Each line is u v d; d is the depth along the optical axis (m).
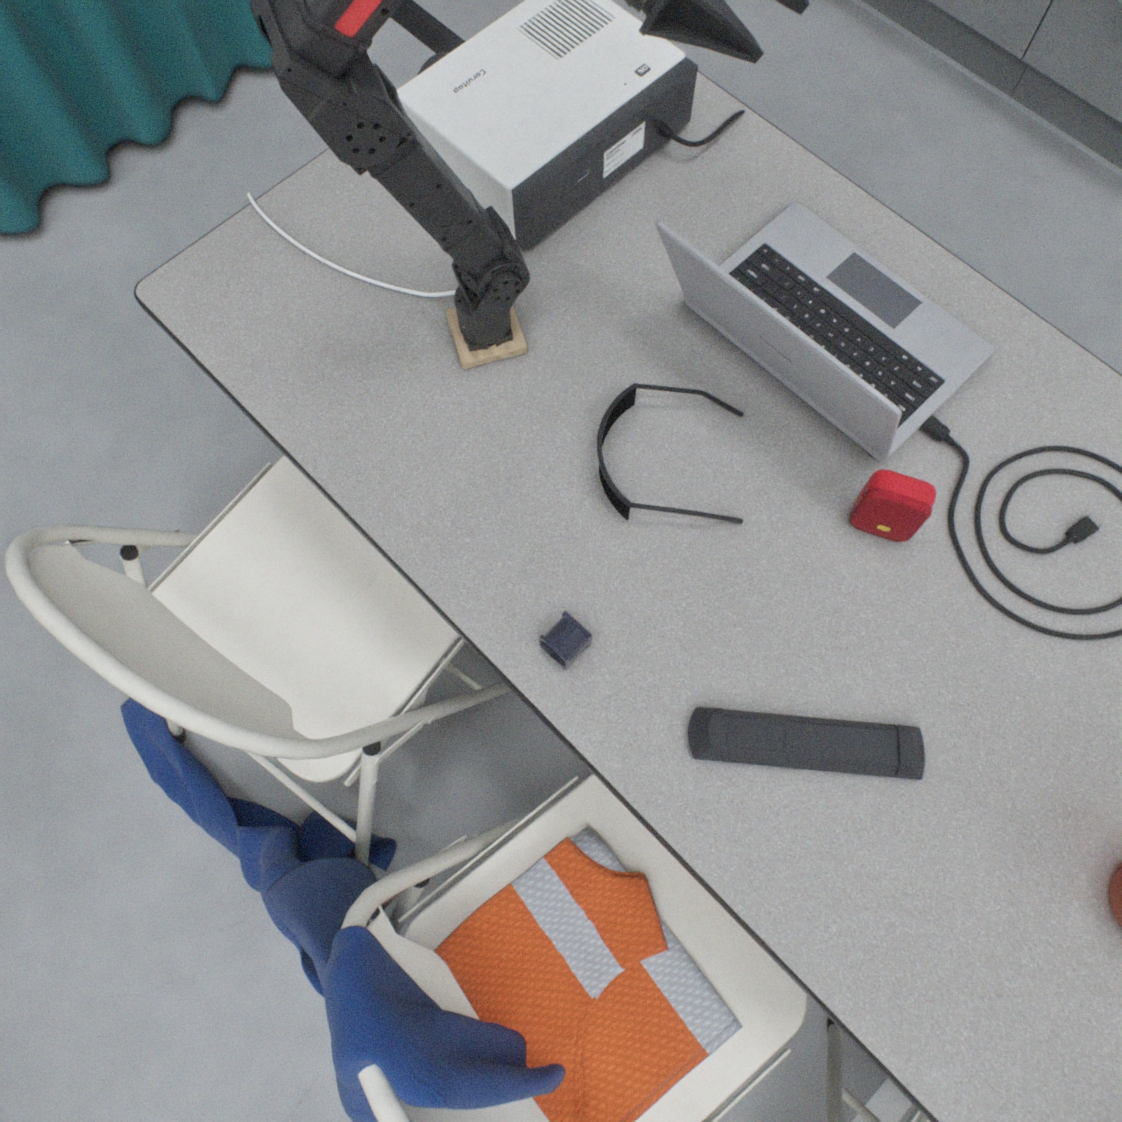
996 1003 0.836
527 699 0.941
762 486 1.022
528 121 1.090
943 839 0.887
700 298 1.035
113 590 1.102
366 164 0.759
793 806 0.900
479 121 1.090
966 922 0.860
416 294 1.115
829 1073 1.321
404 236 1.150
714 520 1.008
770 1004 1.106
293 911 1.095
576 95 1.103
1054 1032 0.827
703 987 1.100
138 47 1.996
